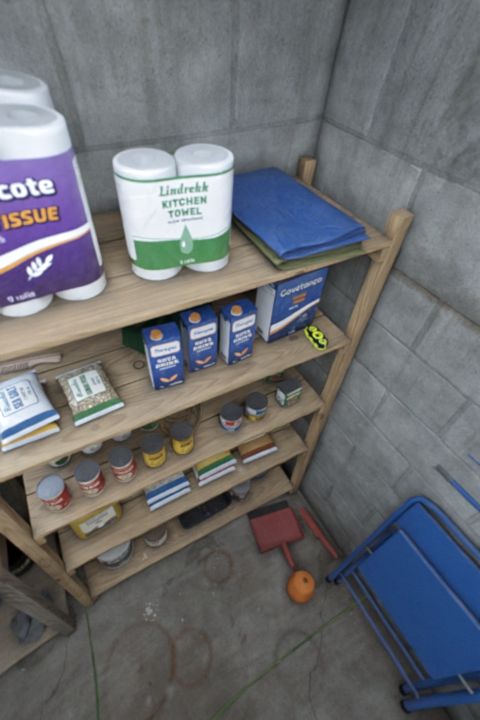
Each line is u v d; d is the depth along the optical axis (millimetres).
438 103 865
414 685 1584
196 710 1597
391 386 1249
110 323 739
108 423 1004
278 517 2080
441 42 845
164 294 806
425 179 929
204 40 896
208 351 1094
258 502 2033
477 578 1181
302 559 1952
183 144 1016
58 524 1177
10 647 1628
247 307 1049
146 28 839
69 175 625
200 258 831
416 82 895
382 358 1243
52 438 969
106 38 820
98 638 1721
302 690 1644
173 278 845
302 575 1733
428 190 930
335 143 1137
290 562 1884
